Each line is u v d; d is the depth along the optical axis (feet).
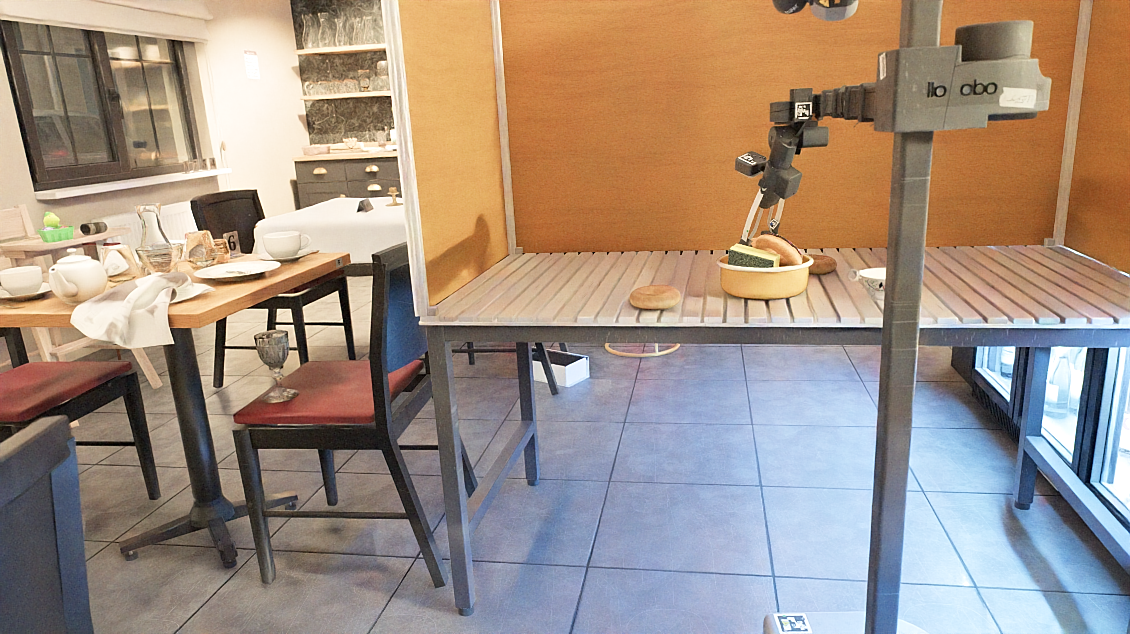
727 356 11.651
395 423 6.191
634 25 6.690
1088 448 6.456
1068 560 6.226
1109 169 5.647
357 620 5.963
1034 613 5.626
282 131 18.647
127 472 8.794
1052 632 5.421
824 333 4.798
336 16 18.910
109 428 10.138
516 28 6.896
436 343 5.356
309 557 6.866
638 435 9.032
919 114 3.065
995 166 6.422
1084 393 6.522
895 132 3.093
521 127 7.128
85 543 7.309
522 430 7.525
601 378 10.999
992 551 6.401
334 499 7.748
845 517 7.038
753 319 4.831
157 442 9.595
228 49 16.555
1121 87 5.478
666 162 6.951
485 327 5.248
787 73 6.549
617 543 6.820
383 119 19.410
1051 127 6.262
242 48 17.054
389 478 8.293
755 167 5.150
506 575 6.439
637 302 5.114
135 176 14.100
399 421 6.283
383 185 18.279
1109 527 5.352
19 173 11.516
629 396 10.258
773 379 10.591
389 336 5.890
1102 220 5.750
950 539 6.613
